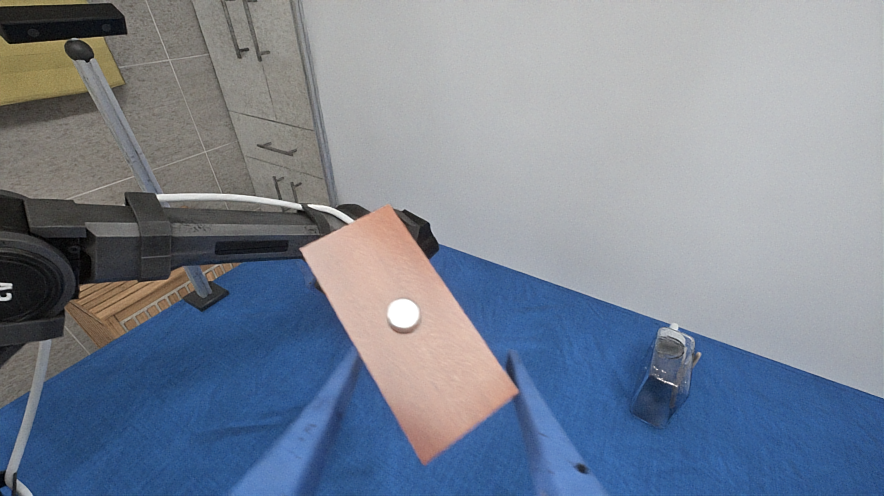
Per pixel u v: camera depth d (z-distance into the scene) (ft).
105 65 3.130
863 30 1.316
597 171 2.037
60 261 0.706
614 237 2.184
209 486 1.545
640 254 2.156
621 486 1.556
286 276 2.629
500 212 2.507
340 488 1.541
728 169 1.727
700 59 1.577
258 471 0.320
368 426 1.754
